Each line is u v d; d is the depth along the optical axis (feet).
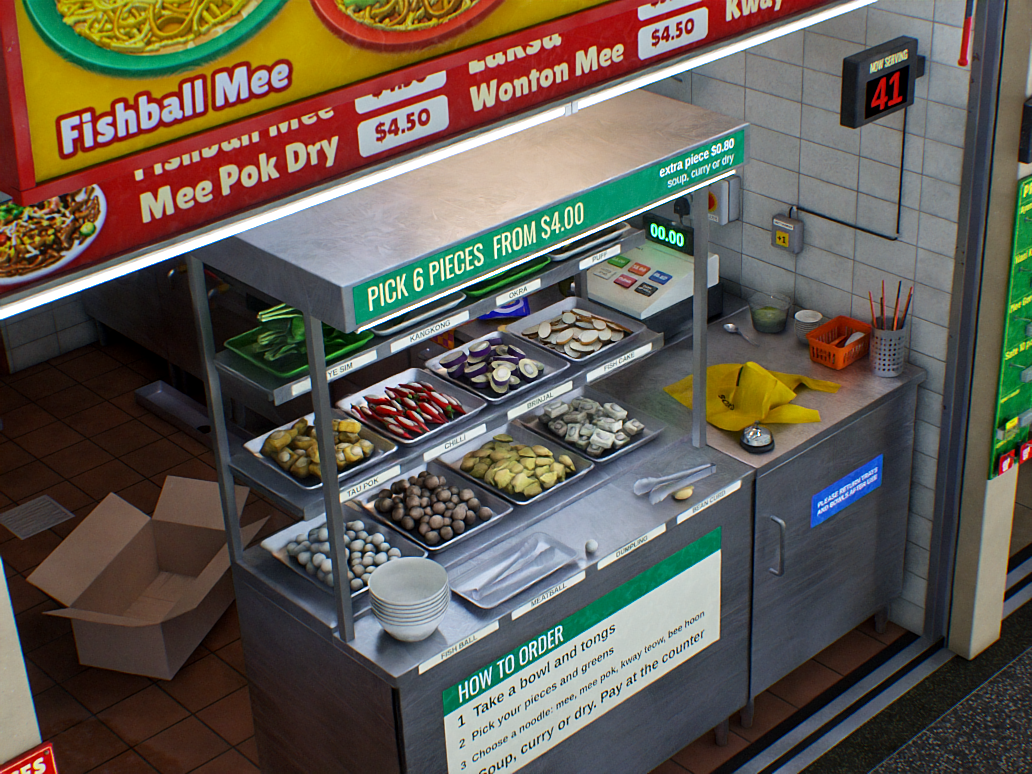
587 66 10.952
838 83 15.038
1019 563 17.680
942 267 14.912
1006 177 14.100
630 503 13.719
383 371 17.797
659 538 13.531
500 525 13.431
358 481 12.431
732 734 15.566
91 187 8.797
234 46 8.147
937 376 15.386
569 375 13.739
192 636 16.910
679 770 15.179
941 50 14.129
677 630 14.121
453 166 12.280
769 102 15.703
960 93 14.141
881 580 16.166
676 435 14.515
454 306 12.902
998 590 16.251
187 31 7.925
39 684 16.619
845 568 15.641
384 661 12.079
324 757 13.208
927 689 16.001
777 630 15.191
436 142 10.251
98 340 23.003
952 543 16.160
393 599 12.317
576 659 13.308
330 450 11.553
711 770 15.162
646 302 15.901
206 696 16.353
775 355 15.788
